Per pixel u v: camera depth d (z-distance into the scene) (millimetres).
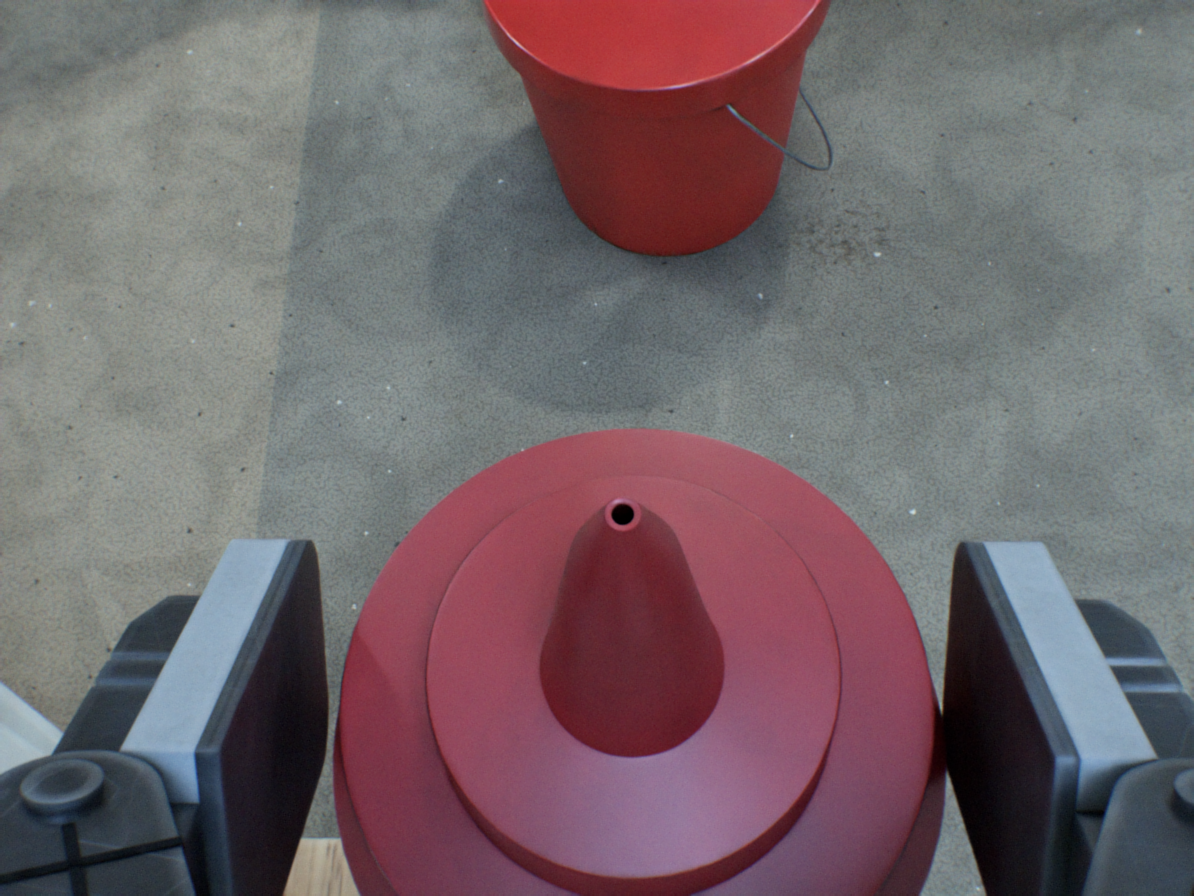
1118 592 1346
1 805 106
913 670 137
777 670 128
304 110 1639
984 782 134
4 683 1398
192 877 113
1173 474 1387
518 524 134
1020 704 122
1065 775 112
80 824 104
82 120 1658
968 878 1257
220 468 1470
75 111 1664
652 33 1277
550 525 134
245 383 1507
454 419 1471
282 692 134
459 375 1490
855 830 132
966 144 1551
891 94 1583
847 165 1552
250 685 123
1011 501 1389
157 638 137
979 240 1503
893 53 1605
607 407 1462
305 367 1508
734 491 144
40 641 1412
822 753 126
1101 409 1419
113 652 135
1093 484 1389
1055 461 1401
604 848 123
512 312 1514
